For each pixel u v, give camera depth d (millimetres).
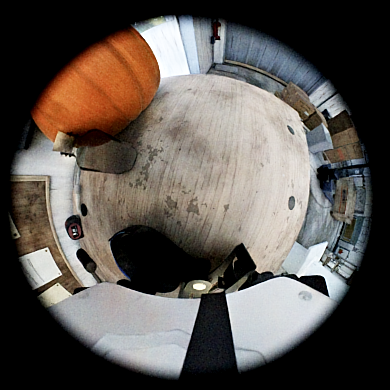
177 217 101
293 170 74
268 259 88
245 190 89
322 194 572
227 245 96
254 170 86
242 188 90
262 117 74
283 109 59
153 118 97
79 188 124
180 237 103
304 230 742
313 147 462
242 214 92
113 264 136
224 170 91
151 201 105
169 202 101
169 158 98
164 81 87
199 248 101
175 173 98
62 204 119
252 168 86
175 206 101
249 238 92
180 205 100
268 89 550
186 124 92
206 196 96
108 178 114
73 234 113
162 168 100
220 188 93
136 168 105
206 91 81
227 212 94
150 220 107
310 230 697
